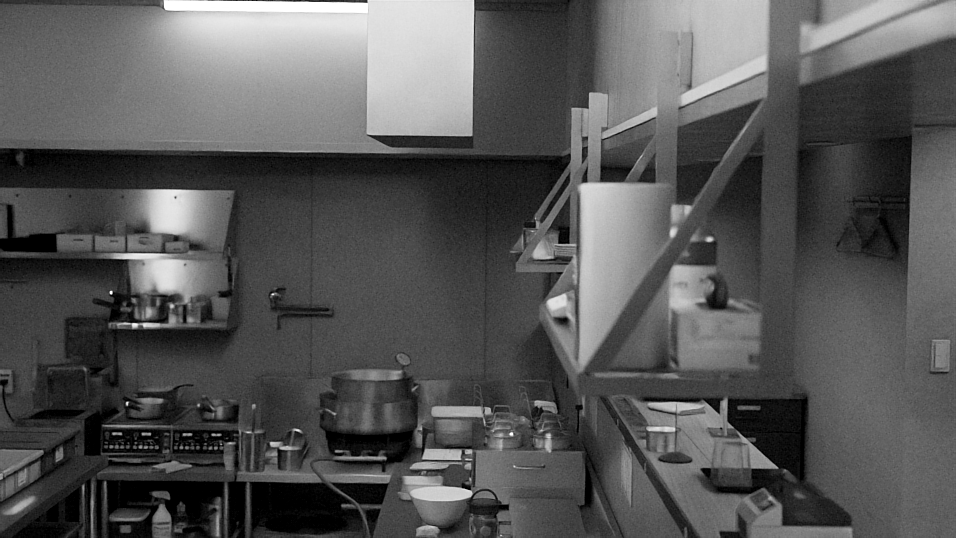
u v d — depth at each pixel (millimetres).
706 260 2031
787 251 1656
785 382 1665
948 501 5230
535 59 6261
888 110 2117
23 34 6258
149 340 7160
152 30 6257
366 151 6282
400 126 4506
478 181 7111
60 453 5000
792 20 1641
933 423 5213
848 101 1928
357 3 6004
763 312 1660
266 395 7111
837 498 6139
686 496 2688
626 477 3602
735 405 6691
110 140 6281
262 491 7203
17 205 7119
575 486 4404
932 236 5174
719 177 1651
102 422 6840
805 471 6733
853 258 5927
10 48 6262
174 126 6281
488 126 6279
